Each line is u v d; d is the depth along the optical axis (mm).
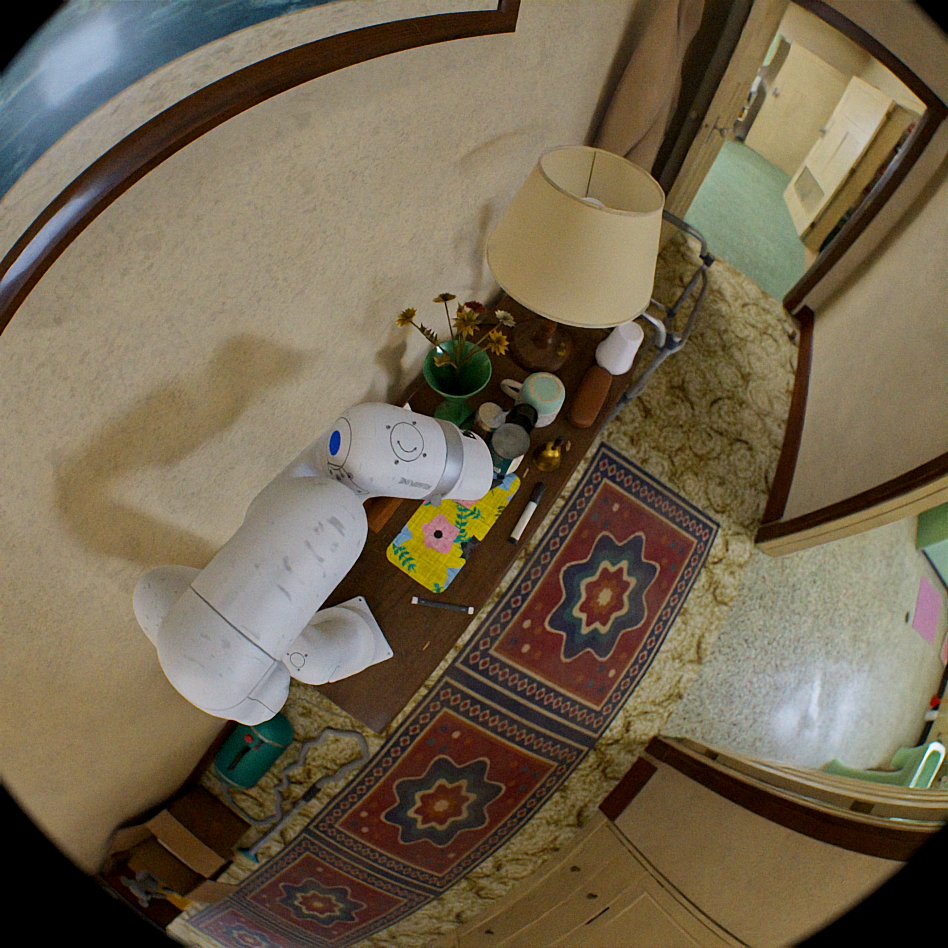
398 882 801
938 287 784
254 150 234
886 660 1316
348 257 451
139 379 265
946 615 1419
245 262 314
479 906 757
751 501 1677
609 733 1226
